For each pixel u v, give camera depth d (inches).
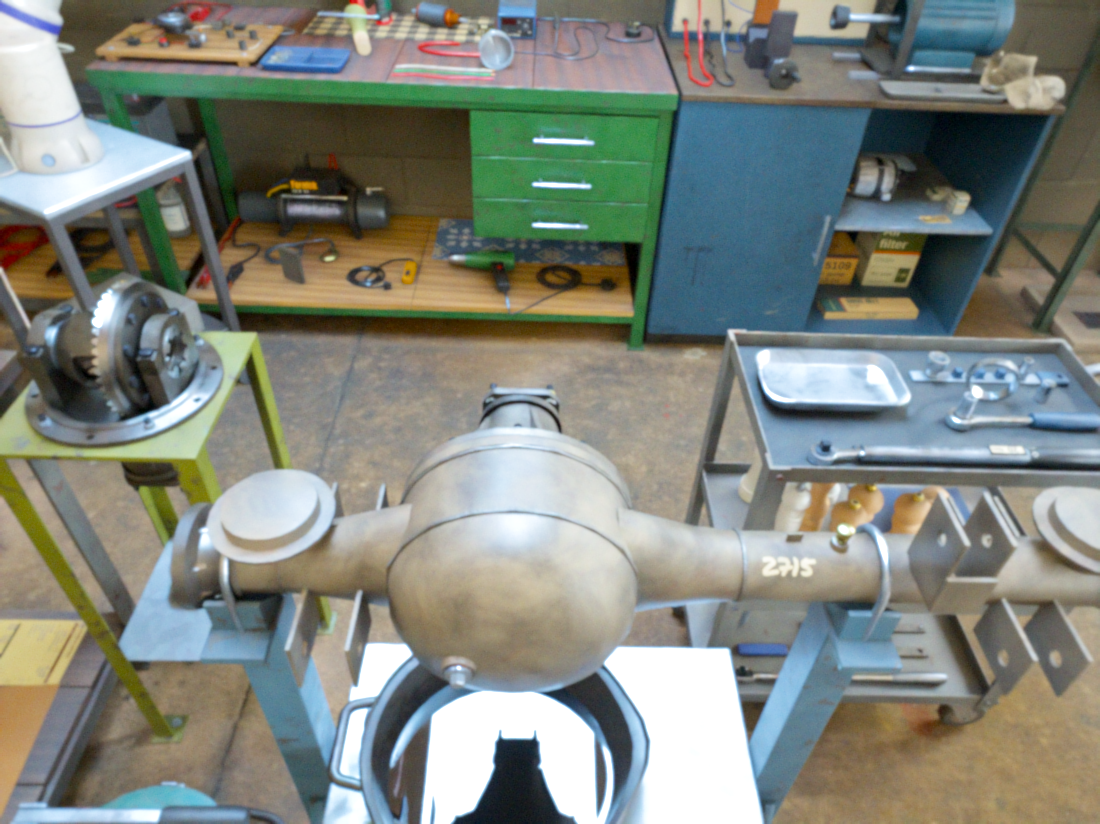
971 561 31.74
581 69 87.52
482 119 85.20
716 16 96.44
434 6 95.76
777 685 43.09
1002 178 94.80
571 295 105.30
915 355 54.98
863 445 45.93
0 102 70.28
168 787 49.37
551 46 93.53
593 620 29.69
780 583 32.98
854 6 95.88
